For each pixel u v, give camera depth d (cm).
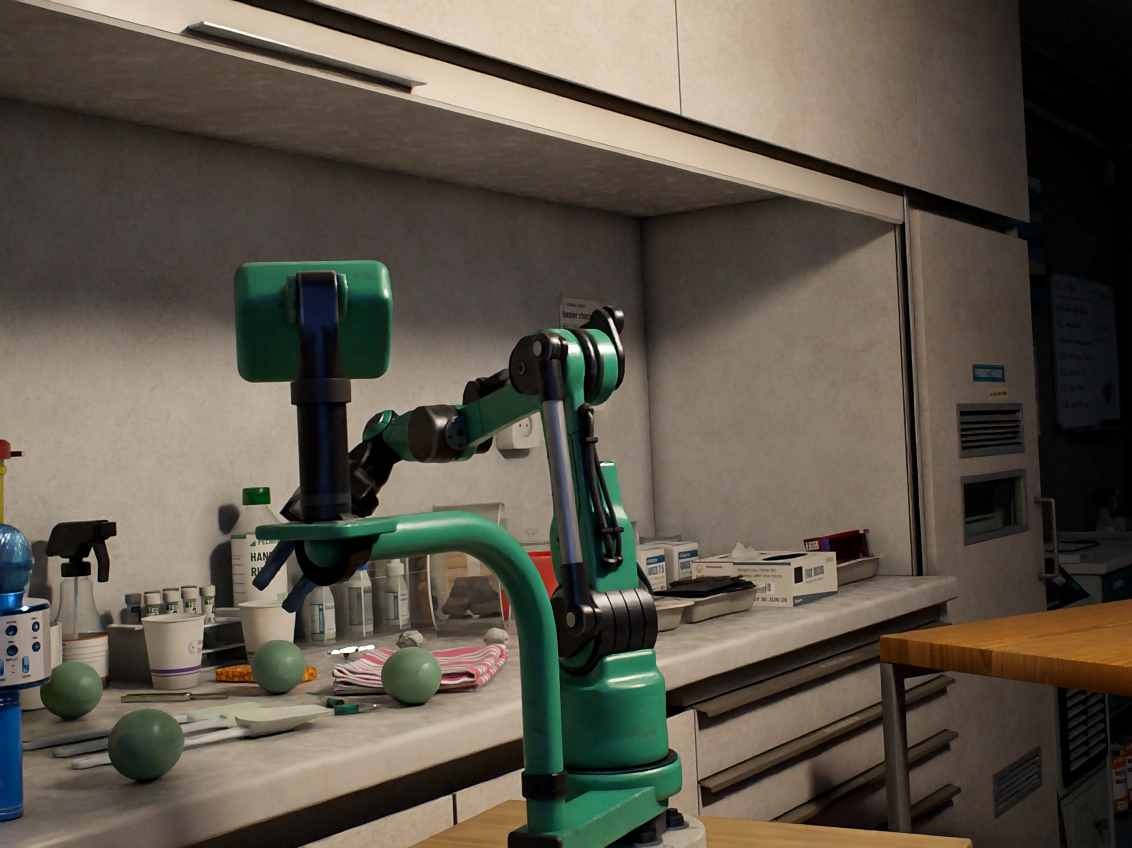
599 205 275.3
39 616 110.5
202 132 198.5
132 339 189.5
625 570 111.3
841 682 223.6
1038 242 513.2
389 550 84.9
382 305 86.0
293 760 127.8
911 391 262.7
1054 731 327.3
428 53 154.9
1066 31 479.9
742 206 281.0
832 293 270.4
